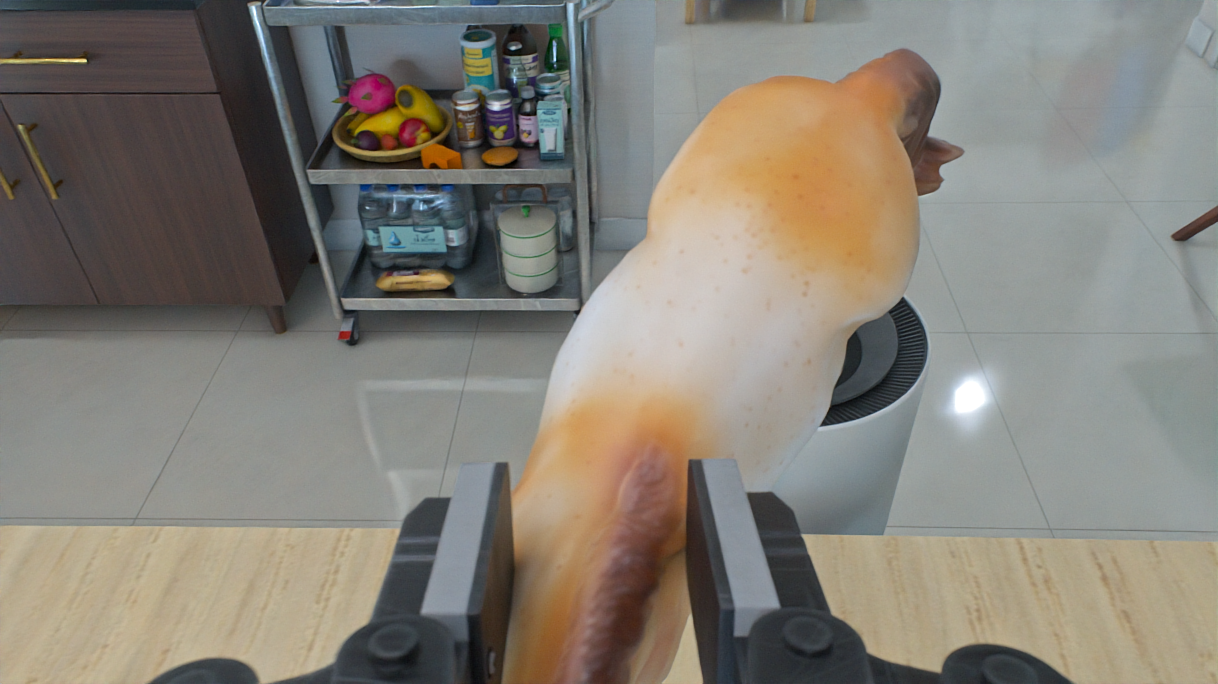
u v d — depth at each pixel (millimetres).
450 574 109
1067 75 3317
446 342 2261
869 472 712
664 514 140
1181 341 2195
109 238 2066
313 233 2048
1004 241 2533
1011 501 1838
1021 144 2944
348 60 2233
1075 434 1973
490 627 111
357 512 1857
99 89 1835
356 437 2019
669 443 149
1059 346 2192
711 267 158
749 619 103
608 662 122
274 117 2099
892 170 170
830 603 615
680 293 158
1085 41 3539
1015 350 2185
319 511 1862
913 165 240
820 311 158
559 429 159
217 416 2081
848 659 93
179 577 645
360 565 648
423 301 2162
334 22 1739
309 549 660
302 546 663
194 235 2052
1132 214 2617
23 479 1951
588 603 127
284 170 2156
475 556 112
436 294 2220
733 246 157
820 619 99
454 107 2003
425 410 2079
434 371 2180
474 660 105
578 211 1988
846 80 184
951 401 2059
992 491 1858
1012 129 3022
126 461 1982
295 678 99
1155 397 2053
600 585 129
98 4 1713
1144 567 632
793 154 162
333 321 2336
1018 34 3610
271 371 2195
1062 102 3158
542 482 150
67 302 2189
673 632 148
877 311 162
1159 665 577
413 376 2168
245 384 2162
